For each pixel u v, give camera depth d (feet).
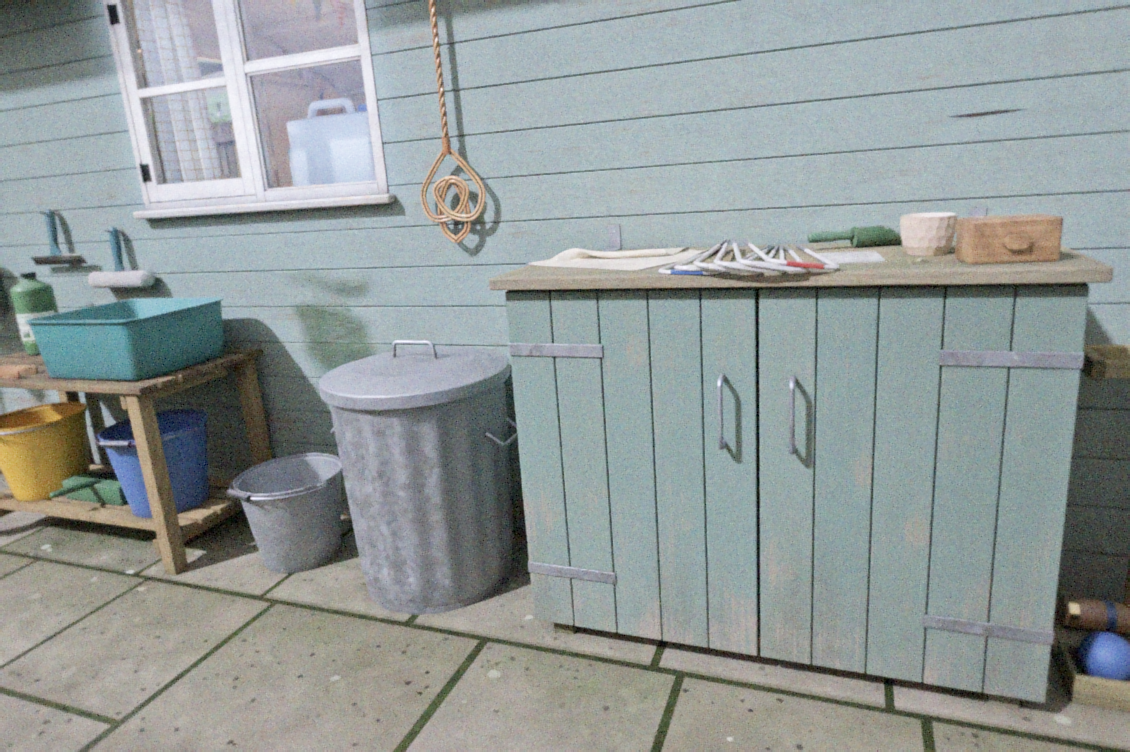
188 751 4.544
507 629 5.547
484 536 5.870
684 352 4.445
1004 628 4.179
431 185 6.413
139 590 6.494
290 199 6.966
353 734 4.587
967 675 4.334
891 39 4.916
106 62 7.349
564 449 4.914
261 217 7.156
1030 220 3.737
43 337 6.645
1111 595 5.310
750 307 4.236
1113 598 5.310
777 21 5.130
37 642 5.816
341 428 5.654
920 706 4.481
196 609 6.125
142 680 5.257
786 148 5.320
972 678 4.328
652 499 4.776
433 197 6.436
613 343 4.594
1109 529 5.204
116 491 7.329
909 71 4.926
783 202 5.421
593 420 4.782
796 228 5.434
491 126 6.077
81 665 5.481
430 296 6.705
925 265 3.952
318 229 6.954
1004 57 4.721
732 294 4.254
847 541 4.385
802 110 5.219
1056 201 4.819
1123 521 5.160
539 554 5.204
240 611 6.049
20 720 4.930
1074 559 5.337
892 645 4.451
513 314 4.792
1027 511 3.987
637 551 4.915
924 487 4.147
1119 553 5.221
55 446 7.593
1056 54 4.622
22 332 7.926
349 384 5.499
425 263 6.634
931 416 4.037
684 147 5.572
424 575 5.701
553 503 5.054
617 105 5.669
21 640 5.859
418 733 4.559
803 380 4.235
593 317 4.598
